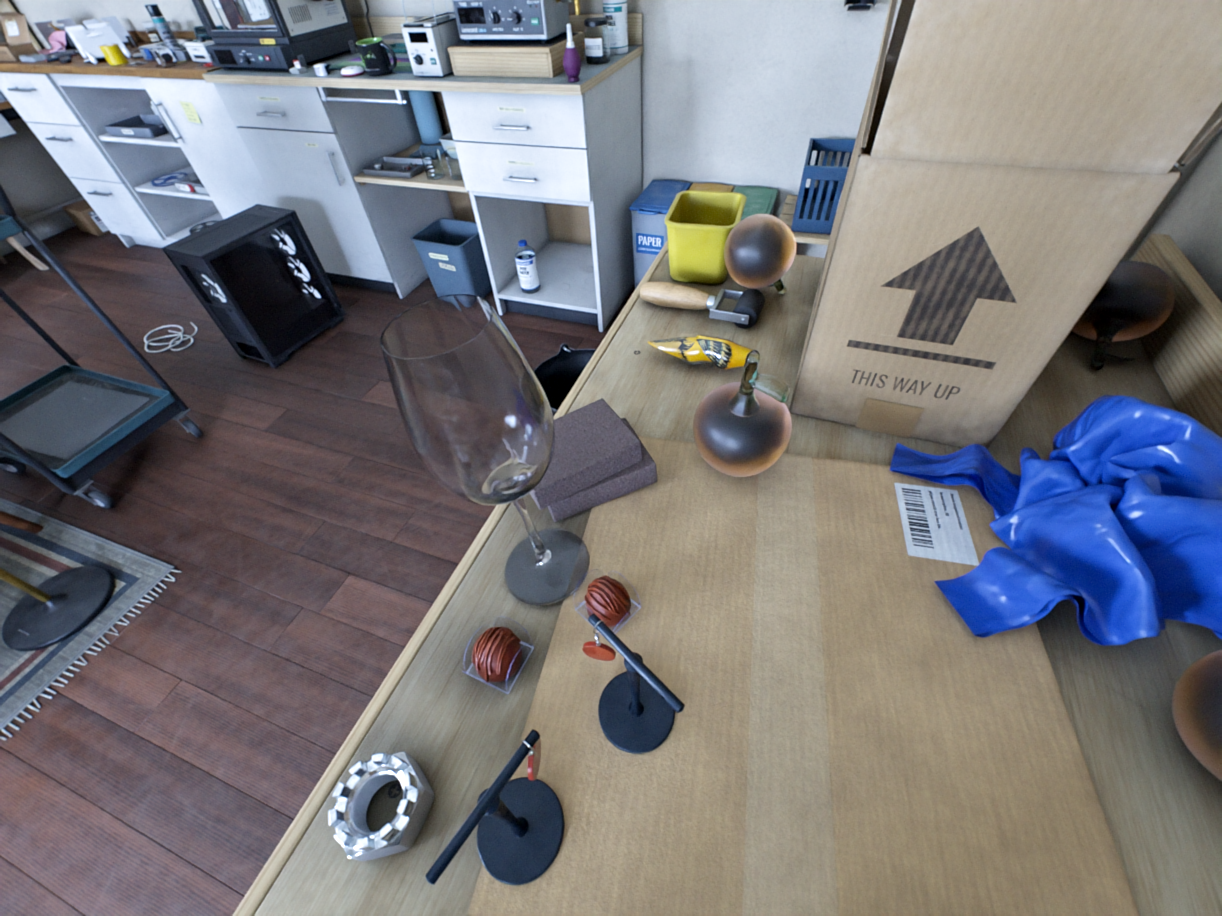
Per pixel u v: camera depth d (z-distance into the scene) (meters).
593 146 1.737
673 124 2.089
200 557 1.535
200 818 1.081
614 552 0.419
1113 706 0.327
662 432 0.517
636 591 0.394
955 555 0.400
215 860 1.031
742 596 0.386
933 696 0.332
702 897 0.272
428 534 1.546
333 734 1.178
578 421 0.457
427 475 1.711
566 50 1.524
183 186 2.638
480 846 0.288
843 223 0.384
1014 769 0.303
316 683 1.260
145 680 1.289
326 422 1.922
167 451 1.860
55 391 1.856
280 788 1.110
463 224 2.394
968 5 0.279
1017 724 0.319
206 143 2.309
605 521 0.440
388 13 2.176
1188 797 0.294
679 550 0.417
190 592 1.454
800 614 0.374
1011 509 0.422
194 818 1.082
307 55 1.966
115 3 2.596
